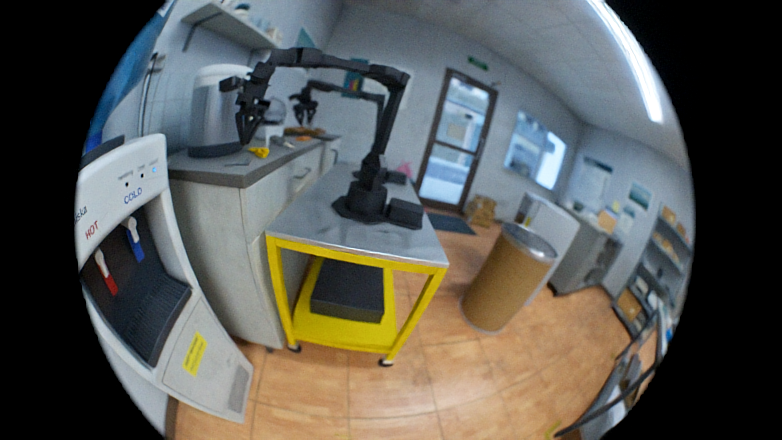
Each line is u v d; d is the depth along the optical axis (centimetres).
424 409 58.2
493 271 99.3
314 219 51.9
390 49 180.7
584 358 70.1
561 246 105.7
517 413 48.7
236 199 33.9
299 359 70.1
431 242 55.3
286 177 57.6
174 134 34.8
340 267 91.8
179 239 24.2
